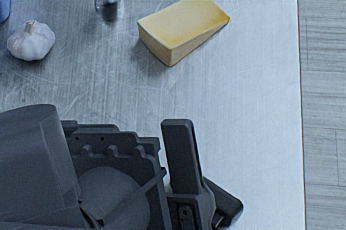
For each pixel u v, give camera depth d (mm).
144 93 969
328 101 1870
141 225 490
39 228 393
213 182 840
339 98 1870
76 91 981
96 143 514
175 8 990
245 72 966
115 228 461
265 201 892
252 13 1002
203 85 965
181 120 504
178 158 506
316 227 1740
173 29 957
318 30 1957
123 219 471
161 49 951
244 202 894
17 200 399
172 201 510
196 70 975
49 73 997
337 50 1927
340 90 1879
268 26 991
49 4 1043
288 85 952
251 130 932
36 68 1002
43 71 999
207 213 568
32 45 971
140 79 978
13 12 1044
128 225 473
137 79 979
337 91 1879
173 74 976
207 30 968
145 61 989
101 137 512
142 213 491
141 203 492
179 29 959
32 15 1038
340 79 1892
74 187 429
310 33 1956
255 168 910
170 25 962
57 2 1043
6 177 396
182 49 957
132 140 499
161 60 982
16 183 397
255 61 972
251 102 948
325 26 1960
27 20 1036
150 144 493
